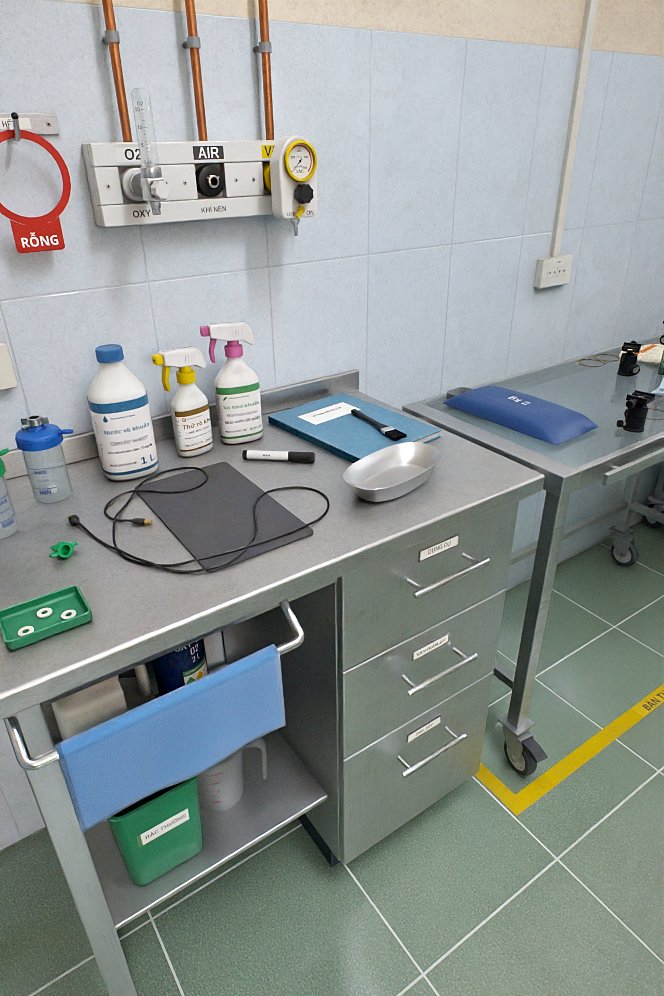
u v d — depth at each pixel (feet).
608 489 7.939
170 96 3.433
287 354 4.499
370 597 3.341
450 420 4.725
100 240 3.520
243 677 2.774
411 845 4.789
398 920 4.328
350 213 4.337
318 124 3.961
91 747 2.448
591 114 5.239
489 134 4.734
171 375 4.070
